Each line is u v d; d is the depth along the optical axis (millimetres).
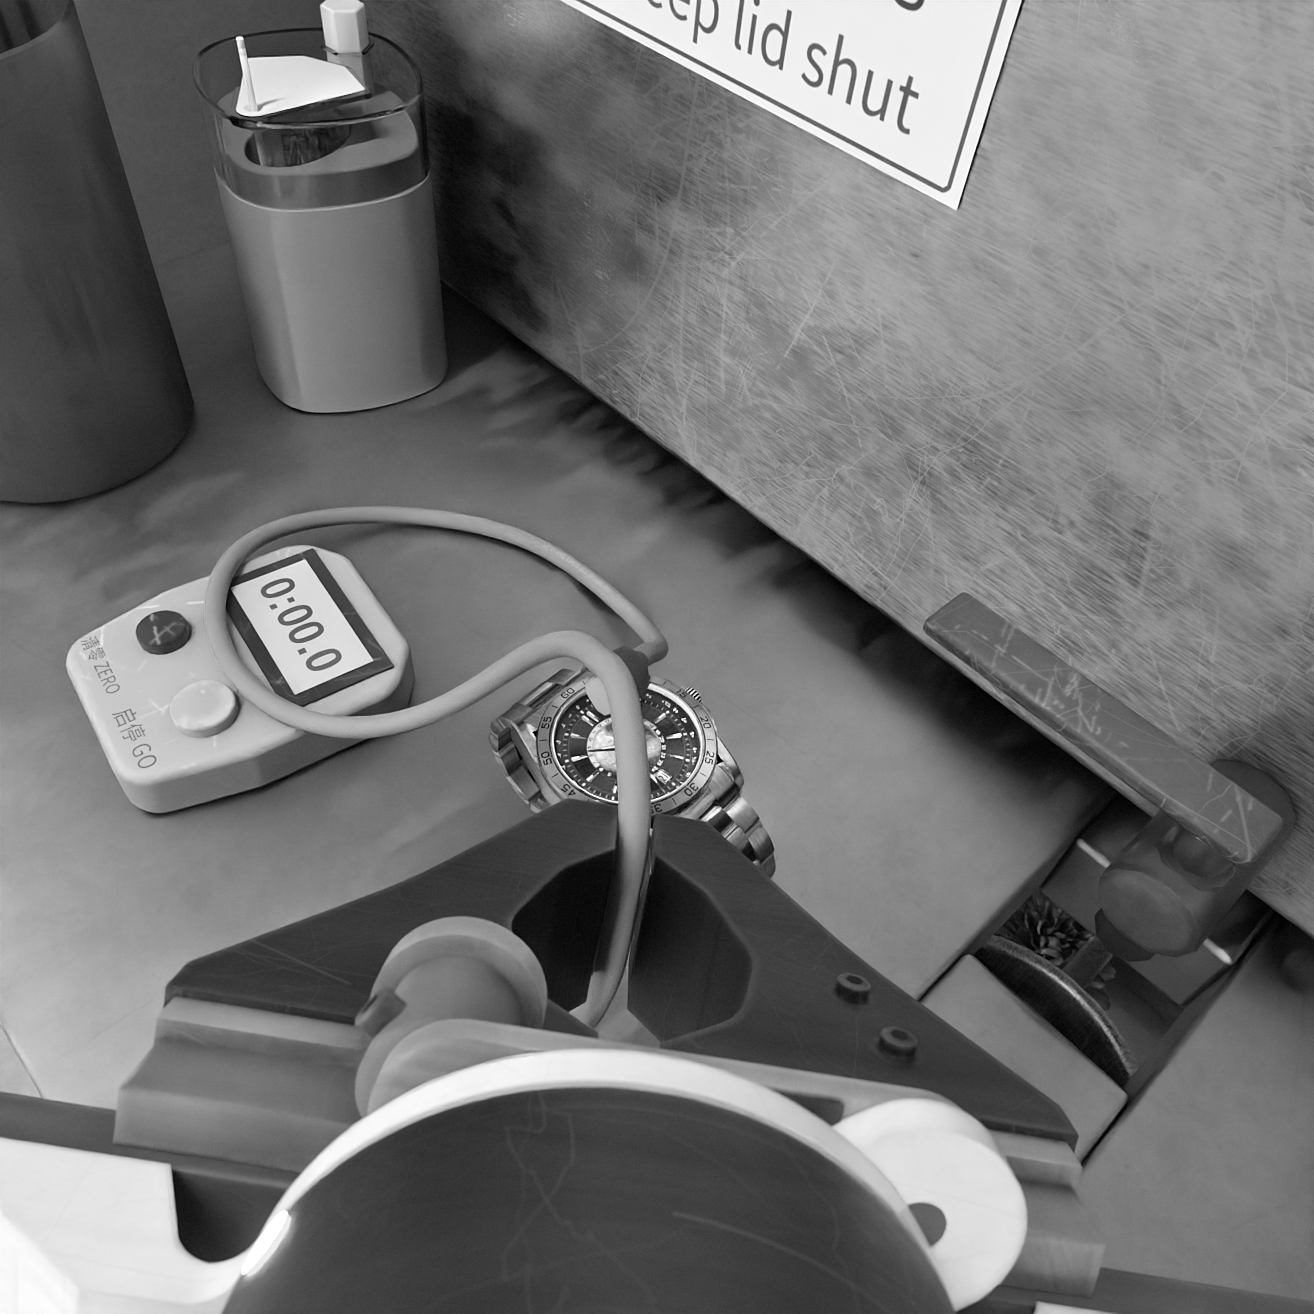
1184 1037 263
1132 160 205
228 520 348
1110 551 252
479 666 318
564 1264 58
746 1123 74
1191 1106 252
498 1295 56
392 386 385
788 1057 112
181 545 339
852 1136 83
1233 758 256
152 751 270
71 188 289
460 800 289
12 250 285
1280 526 219
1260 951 279
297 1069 100
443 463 373
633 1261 59
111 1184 89
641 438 390
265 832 278
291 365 370
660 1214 63
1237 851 217
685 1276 58
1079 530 256
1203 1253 232
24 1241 82
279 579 308
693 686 320
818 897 279
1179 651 252
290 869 272
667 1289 57
